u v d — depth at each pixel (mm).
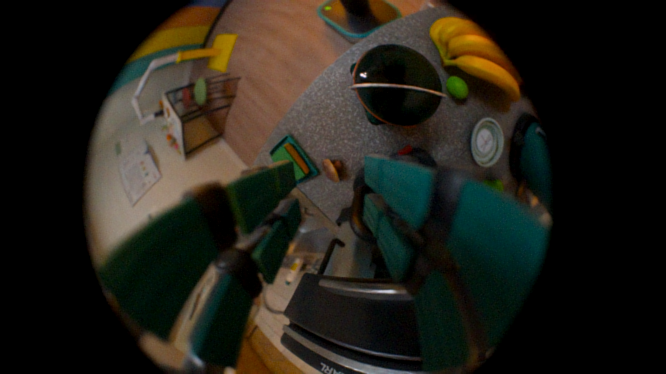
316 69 762
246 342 424
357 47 118
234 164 1744
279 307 643
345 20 302
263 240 53
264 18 383
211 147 1535
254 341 453
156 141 854
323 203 386
